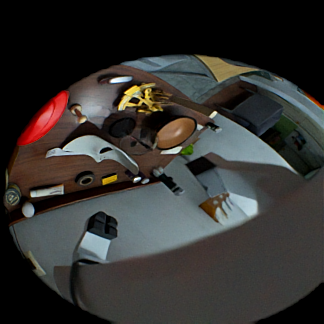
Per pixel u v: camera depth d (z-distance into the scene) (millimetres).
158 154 462
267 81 408
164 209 554
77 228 258
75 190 303
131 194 500
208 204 711
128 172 421
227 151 1089
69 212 270
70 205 287
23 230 96
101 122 172
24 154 65
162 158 514
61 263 141
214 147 1131
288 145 2542
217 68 136
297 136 1488
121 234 343
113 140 250
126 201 457
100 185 390
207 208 721
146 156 424
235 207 1118
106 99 117
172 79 525
